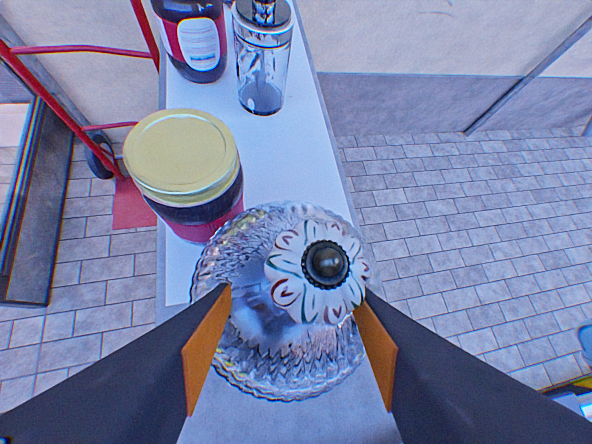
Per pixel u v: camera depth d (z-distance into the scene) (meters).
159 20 0.287
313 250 0.082
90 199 1.163
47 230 1.012
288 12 0.265
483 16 1.026
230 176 0.185
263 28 0.254
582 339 0.144
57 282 1.019
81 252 1.074
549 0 1.015
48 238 1.013
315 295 0.080
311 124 0.369
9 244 0.852
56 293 1.004
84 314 0.993
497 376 0.054
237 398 0.233
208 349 0.081
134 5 0.595
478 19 1.034
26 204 0.927
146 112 1.156
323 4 0.880
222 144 0.181
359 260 0.088
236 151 0.183
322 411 0.240
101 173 1.102
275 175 0.327
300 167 0.338
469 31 1.076
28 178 0.951
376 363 0.078
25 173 0.949
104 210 1.155
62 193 1.121
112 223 1.139
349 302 0.084
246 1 0.260
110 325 0.994
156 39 0.886
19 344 0.926
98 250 1.088
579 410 0.254
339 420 0.240
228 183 0.185
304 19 0.914
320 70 1.119
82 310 0.997
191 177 0.167
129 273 1.074
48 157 1.062
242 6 0.256
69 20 0.792
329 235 0.088
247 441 0.223
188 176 0.167
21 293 0.867
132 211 1.167
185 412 0.066
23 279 0.881
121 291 1.044
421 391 0.053
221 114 0.349
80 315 0.990
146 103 1.113
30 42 0.827
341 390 0.250
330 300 0.081
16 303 0.846
